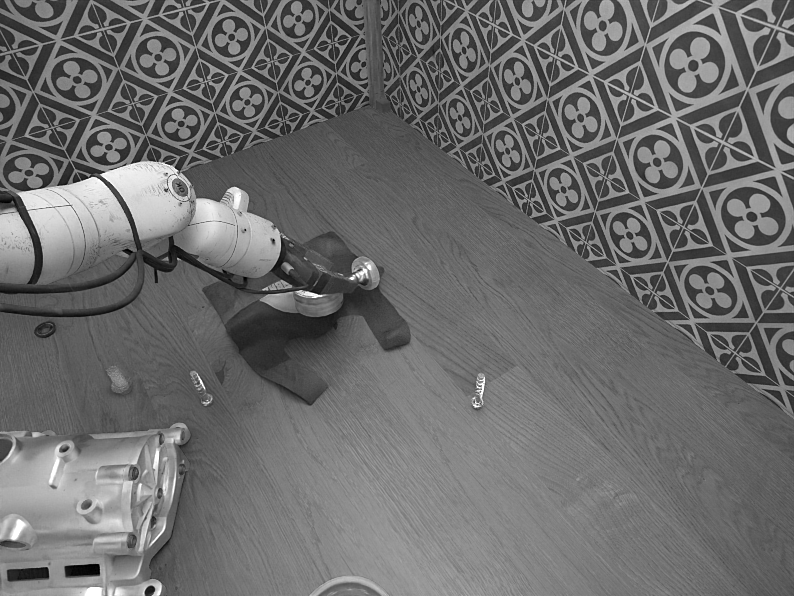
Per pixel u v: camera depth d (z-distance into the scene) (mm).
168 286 1051
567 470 791
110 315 1007
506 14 971
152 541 706
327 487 784
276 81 1289
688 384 880
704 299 878
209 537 742
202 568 717
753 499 758
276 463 809
